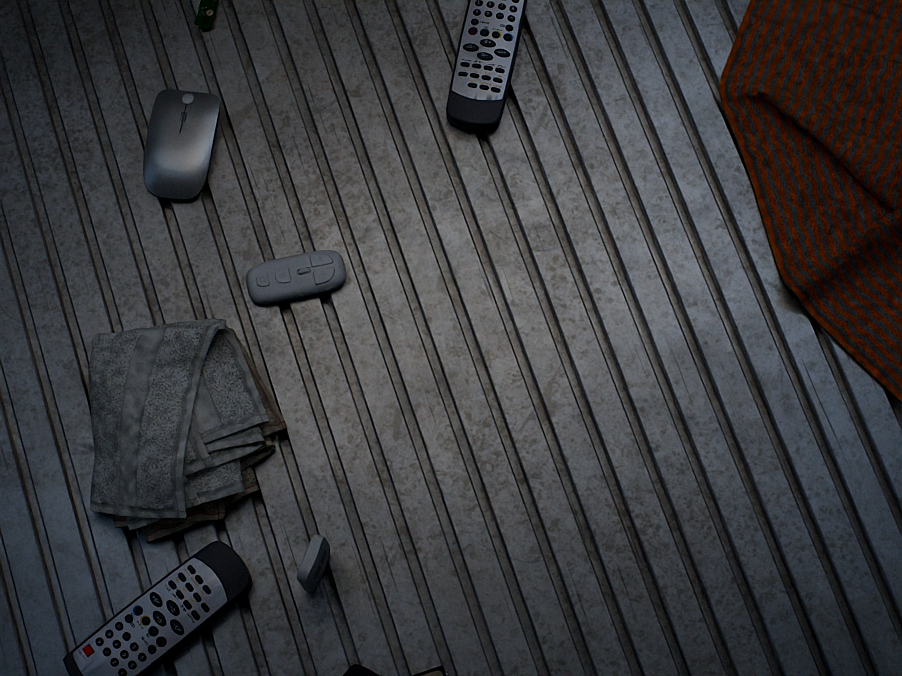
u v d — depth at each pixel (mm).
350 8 1567
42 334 1459
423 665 1367
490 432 1427
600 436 1426
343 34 1545
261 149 1511
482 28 1521
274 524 1405
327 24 1549
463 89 1503
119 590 1389
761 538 1396
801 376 1439
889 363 1437
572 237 1481
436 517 1405
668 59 1533
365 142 1511
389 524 1403
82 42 1546
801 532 1397
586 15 1548
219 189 1499
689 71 1529
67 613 1385
